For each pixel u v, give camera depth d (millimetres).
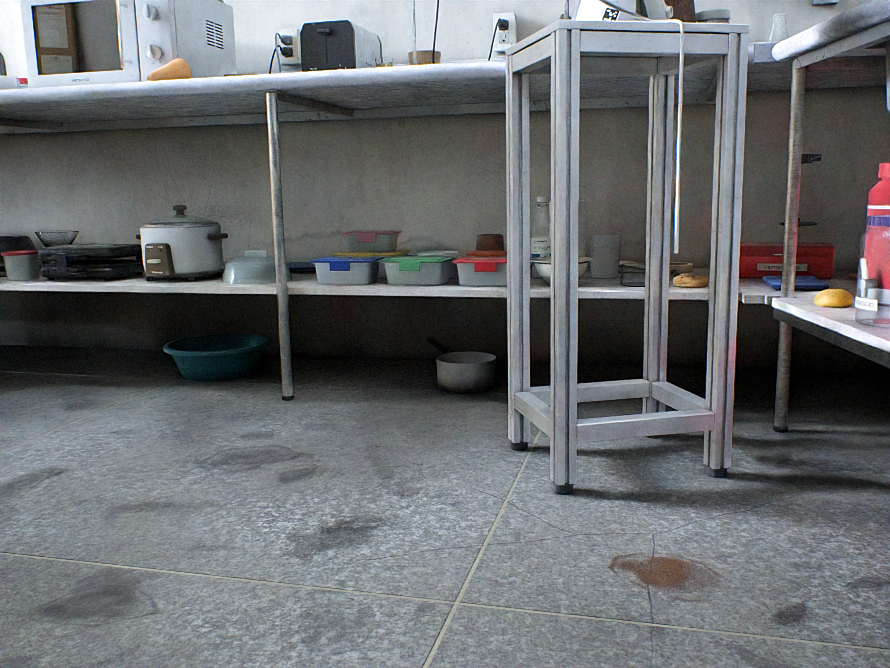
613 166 2631
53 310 3261
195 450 1921
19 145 3170
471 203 2767
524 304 1811
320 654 1066
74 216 3163
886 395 2284
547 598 1199
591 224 2680
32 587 1265
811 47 1689
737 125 1553
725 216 1577
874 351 1433
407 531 1443
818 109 2456
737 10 2465
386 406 2276
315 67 2494
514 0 2620
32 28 2502
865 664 1019
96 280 2612
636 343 2709
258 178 2945
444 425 2082
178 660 1059
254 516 1524
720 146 1577
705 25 1506
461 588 1235
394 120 2784
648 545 1367
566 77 1464
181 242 2489
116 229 3126
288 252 2965
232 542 1412
